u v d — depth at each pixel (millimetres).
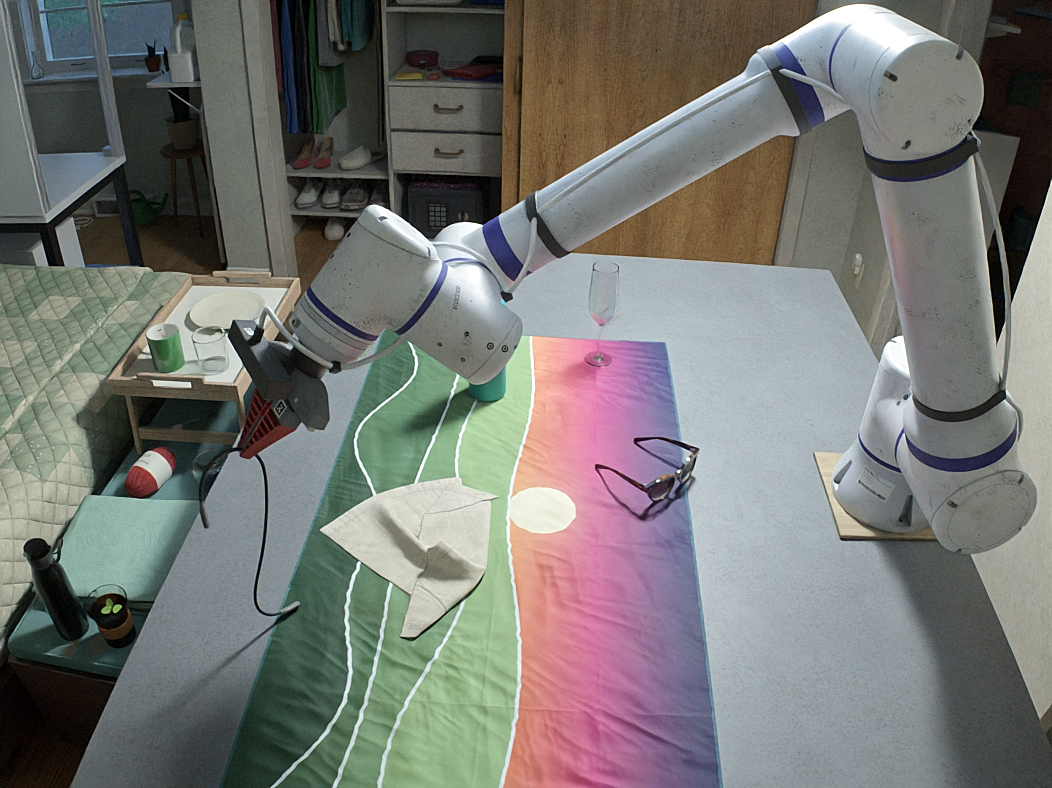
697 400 1642
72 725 1603
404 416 1571
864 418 1337
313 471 1434
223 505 1353
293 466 1443
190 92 3954
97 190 2934
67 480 1792
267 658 1104
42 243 2671
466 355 958
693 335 1846
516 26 3002
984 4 2255
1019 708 1043
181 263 3849
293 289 2190
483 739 1018
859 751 1002
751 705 1066
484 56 3702
